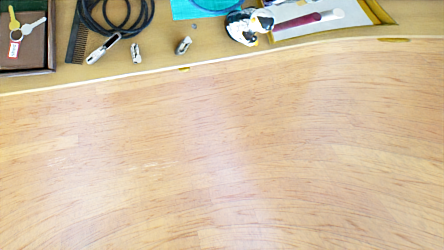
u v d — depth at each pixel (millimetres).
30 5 501
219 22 523
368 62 1360
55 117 1181
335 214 1164
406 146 1263
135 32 499
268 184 1158
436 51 1400
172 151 1168
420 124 1295
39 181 1100
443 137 1289
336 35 531
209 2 533
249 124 1225
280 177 1170
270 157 1188
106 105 1212
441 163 1261
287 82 1298
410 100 1321
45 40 477
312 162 1200
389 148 1253
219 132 1206
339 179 1196
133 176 1126
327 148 1223
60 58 481
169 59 494
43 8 501
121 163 1139
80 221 1073
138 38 502
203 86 1267
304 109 1263
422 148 1268
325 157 1212
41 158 1125
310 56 1348
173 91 1251
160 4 527
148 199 1105
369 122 1275
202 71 1289
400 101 1316
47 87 465
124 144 1165
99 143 1159
